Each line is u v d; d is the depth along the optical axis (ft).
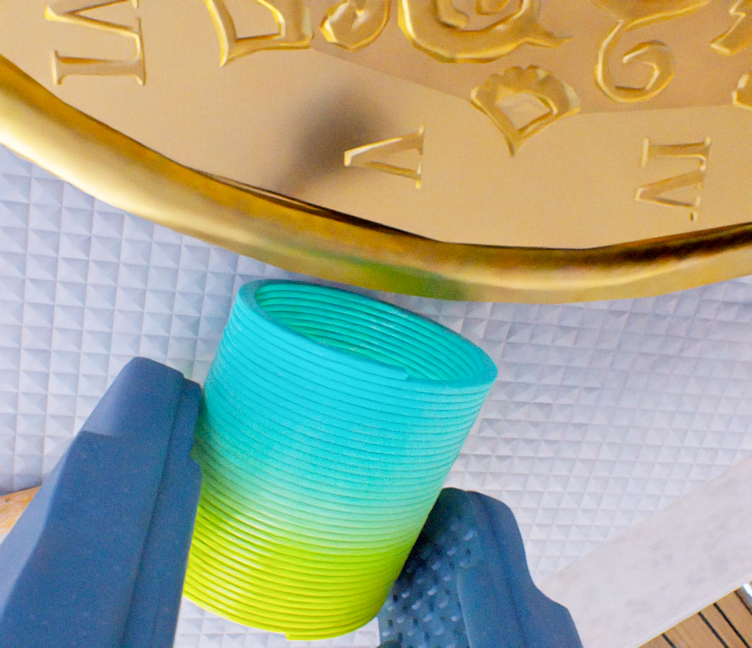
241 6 0.346
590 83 0.390
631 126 0.405
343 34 0.356
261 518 0.388
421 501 0.410
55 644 0.252
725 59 0.399
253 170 0.376
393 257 0.401
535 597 0.406
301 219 0.388
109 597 0.275
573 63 0.385
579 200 0.415
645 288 0.439
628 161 0.412
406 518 0.407
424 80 0.374
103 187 0.360
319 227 0.390
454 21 0.364
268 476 0.382
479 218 0.408
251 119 0.366
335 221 0.394
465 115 0.385
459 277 0.413
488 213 0.408
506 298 0.424
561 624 0.400
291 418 0.372
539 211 0.413
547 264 0.422
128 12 0.338
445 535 0.459
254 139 0.370
